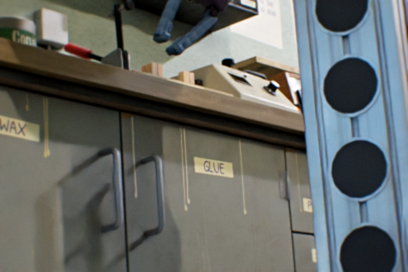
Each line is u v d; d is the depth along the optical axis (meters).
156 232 1.590
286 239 1.851
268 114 1.824
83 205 1.529
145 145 1.648
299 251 1.870
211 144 1.761
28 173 1.469
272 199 1.847
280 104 1.974
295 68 2.810
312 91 1.139
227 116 1.761
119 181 1.540
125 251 1.569
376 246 1.074
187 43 2.074
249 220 1.790
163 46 2.597
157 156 1.616
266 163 1.856
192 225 1.686
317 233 1.105
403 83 1.098
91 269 1.514
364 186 1.092
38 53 1.476
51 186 1.494
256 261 1.780
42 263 1.452
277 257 1.822
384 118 1.097
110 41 2.467
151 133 1.664
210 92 1.725
